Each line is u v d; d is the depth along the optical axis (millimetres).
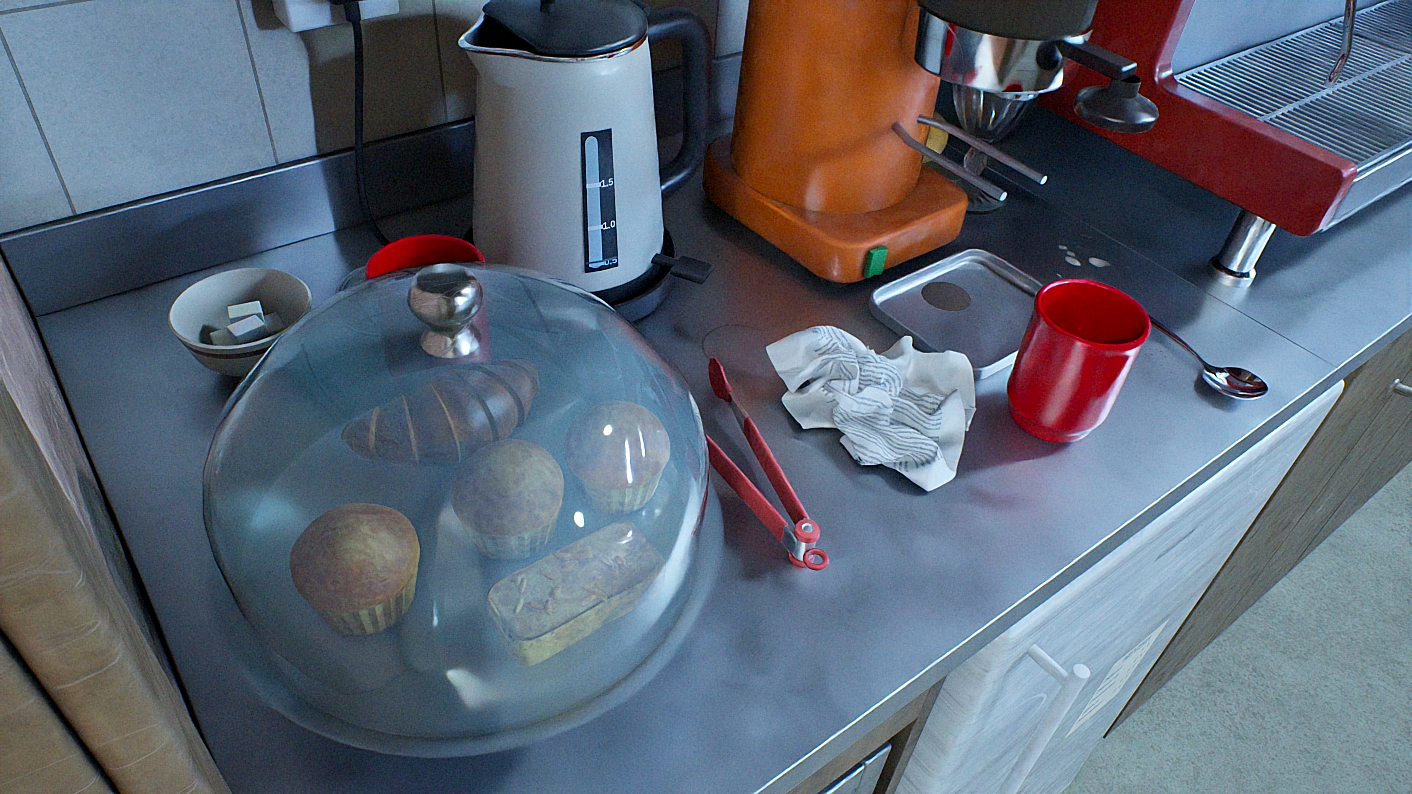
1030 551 633
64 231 710
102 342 718
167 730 199
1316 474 1176
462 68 836
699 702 535
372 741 438
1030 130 1093
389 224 860
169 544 588
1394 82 924
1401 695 1635
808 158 804
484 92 676
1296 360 808
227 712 510
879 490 664
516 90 660
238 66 723
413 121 837
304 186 804
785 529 603
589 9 677
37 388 483
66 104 668
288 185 795
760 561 611
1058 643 760
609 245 734
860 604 592
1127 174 1031
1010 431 717
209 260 791
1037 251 904
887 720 689
